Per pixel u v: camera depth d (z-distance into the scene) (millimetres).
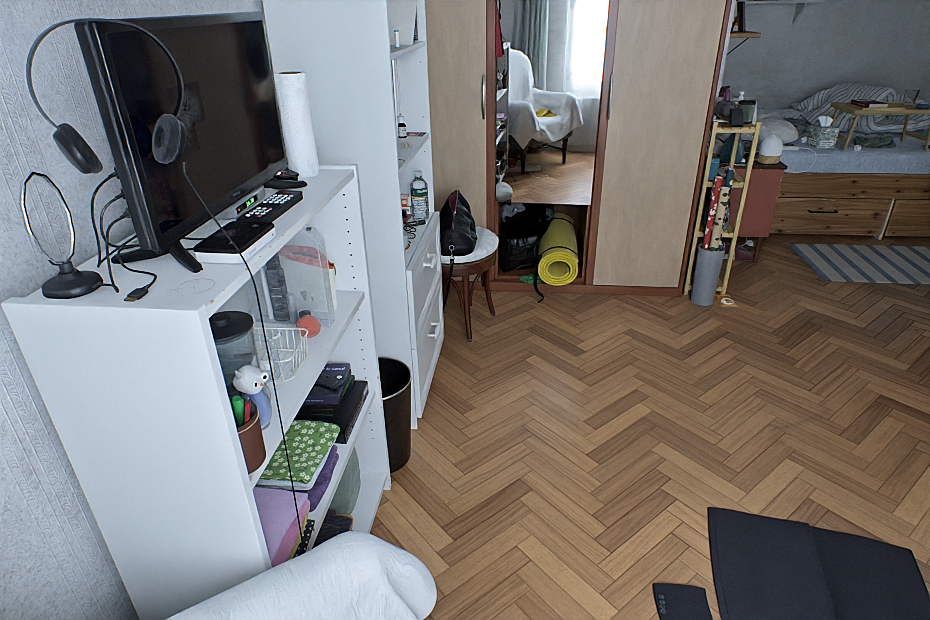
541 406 2283
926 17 4396
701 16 2474
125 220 1085
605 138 2746
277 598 903
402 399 1856
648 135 2721
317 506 1325
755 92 4760
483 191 2930
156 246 850
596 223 2943
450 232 2482
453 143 2835
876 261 3439
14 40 842
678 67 2574
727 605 1520
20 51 852
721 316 2894
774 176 3194
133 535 990
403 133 2128
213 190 991
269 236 984
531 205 3295
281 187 1254
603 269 3057
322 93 1639
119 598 1106
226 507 932
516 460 2019
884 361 2520
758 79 4713
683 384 2396
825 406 2254
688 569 1626
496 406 2287
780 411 2232
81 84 968
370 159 1713
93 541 1034
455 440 2116
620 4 2485
